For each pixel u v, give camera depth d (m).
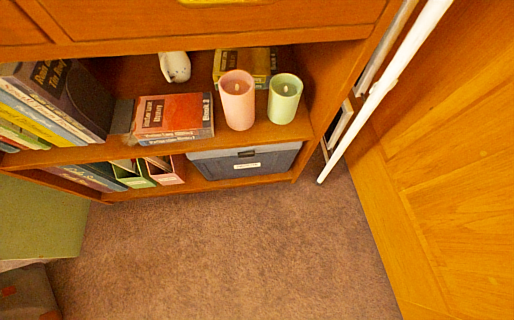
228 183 0.786
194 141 0.490
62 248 0.677
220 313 0.678
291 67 0.598
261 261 0.744
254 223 0.799
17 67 0.305
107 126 0.487
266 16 0.224
